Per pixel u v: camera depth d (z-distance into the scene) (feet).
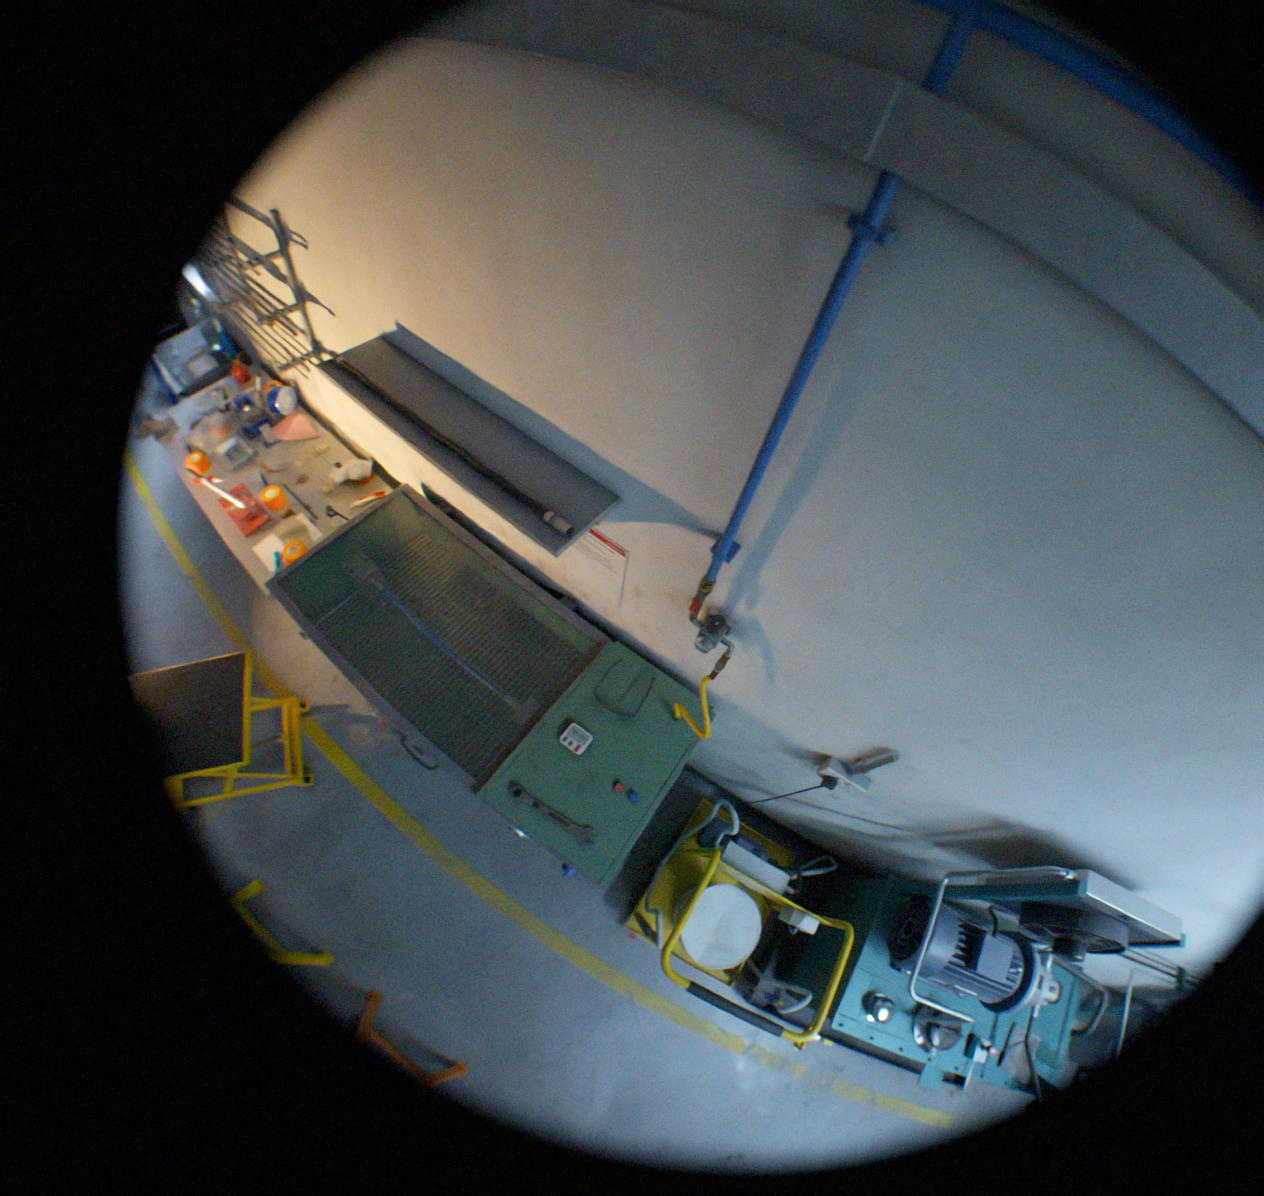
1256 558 1.405
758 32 0.988
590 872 3.385
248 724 4.045
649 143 1.561
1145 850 2.959
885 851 5.653
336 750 5.739
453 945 4.874
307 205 2.776
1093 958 5.409
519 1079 4.081
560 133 1.664
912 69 1.055
